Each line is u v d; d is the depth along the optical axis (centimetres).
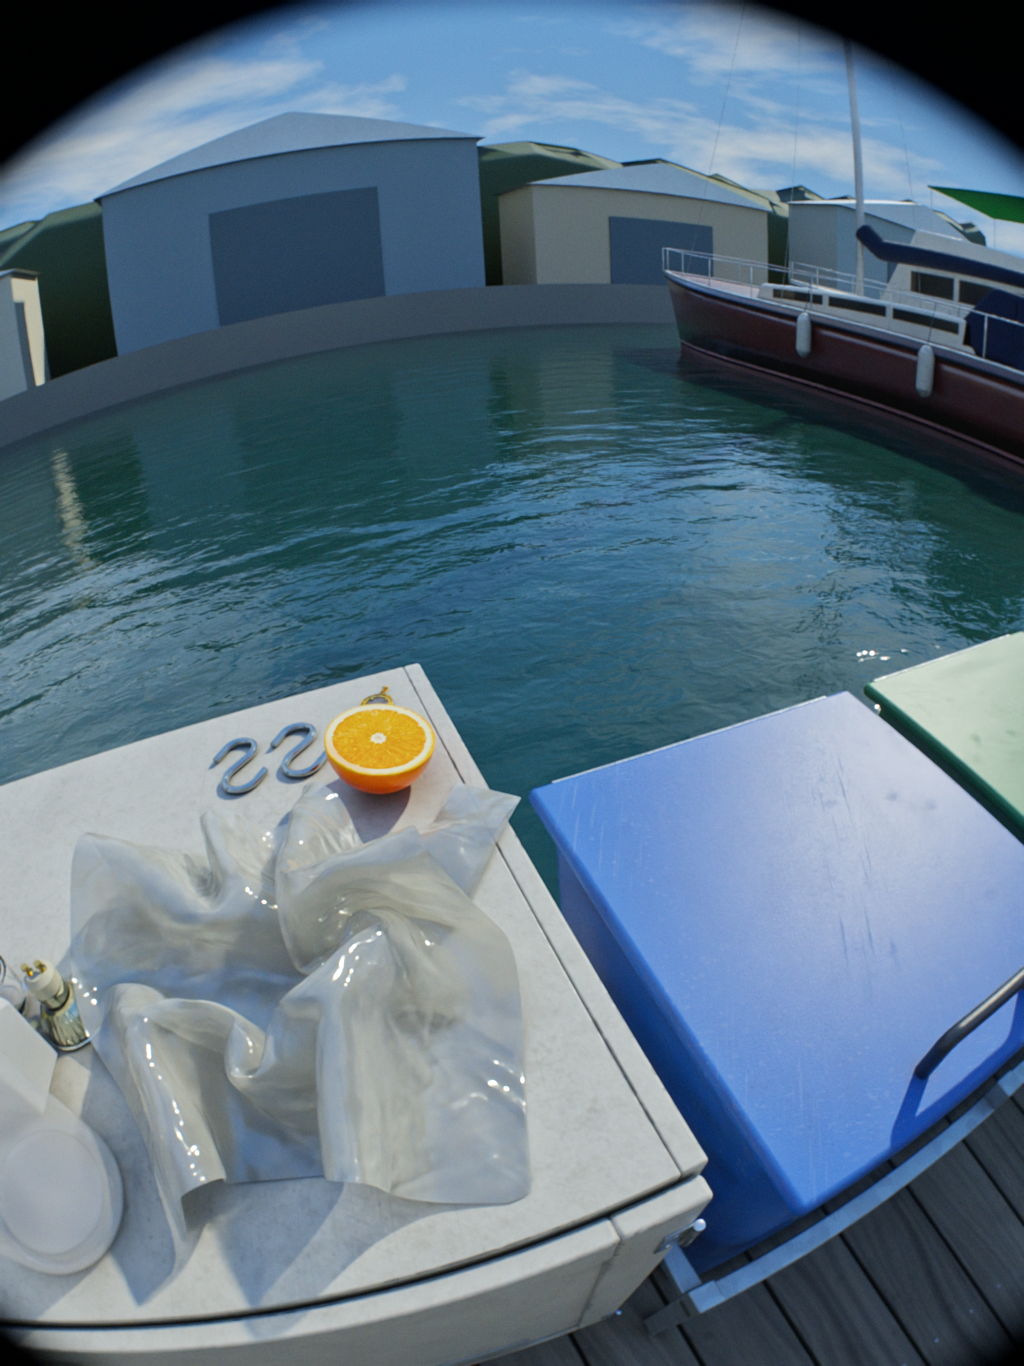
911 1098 39.0
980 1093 95.9
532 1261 25.1
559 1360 70.7
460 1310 25.8
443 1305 23.5
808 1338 68.0
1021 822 59.5
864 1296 71.6
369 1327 23.2
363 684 61.2
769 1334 70.0
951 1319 63.3
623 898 56.3
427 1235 25.6
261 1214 25.9
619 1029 34.2
